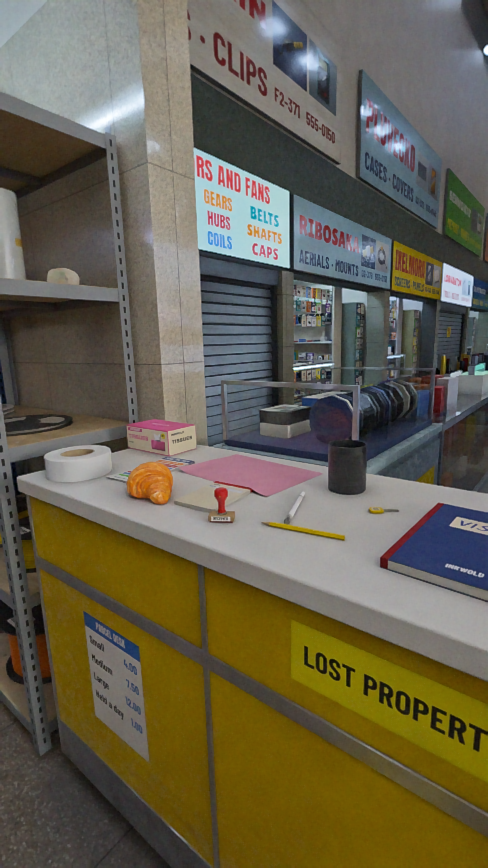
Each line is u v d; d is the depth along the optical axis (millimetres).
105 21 1292
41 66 1522
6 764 1338
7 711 1534
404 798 558
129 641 918
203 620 744
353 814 617
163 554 788
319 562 621
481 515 728
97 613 985
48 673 1545
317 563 618
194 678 797
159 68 1285
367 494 887
